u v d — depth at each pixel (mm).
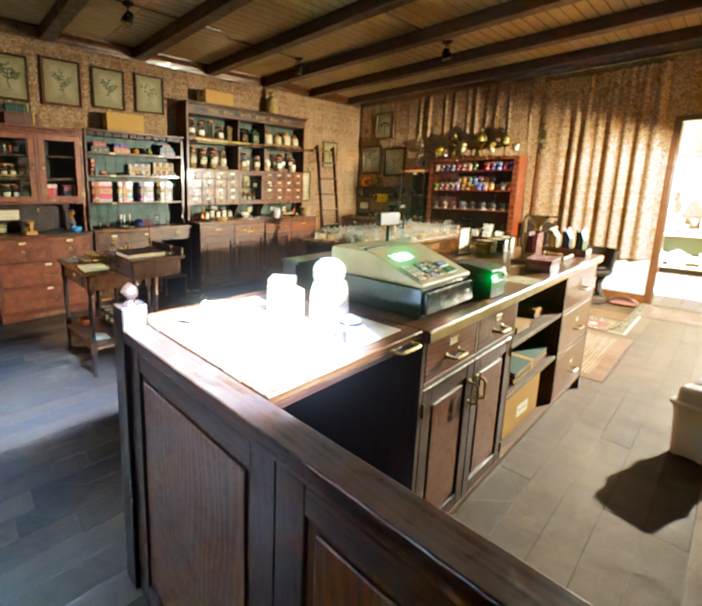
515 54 4789
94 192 4550
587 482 1841
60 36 4175
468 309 1402
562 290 2186
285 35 4131
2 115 3824
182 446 990
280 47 4245
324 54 4833
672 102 4404
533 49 4614
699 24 3883
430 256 1526
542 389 2308
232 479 822
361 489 563
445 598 472
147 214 5069
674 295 5104
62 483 1818
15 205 4138
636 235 4708
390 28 4032
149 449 1163
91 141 4529
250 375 902
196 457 937
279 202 6167
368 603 569
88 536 1544
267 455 715
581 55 4600
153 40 4247
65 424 2267
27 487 1794
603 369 2983
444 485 1460
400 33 4161
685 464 1965
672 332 3779
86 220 4371
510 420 1987
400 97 6829
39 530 1570
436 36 3924
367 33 4167
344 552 606
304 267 1626
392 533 502
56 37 3999
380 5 3277
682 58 4313
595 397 2591
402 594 519
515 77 5504
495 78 5388
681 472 1909
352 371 988
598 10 3596
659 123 4463
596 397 2591
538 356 2118
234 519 832
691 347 3423
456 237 4738
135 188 4925
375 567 549
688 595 1331
